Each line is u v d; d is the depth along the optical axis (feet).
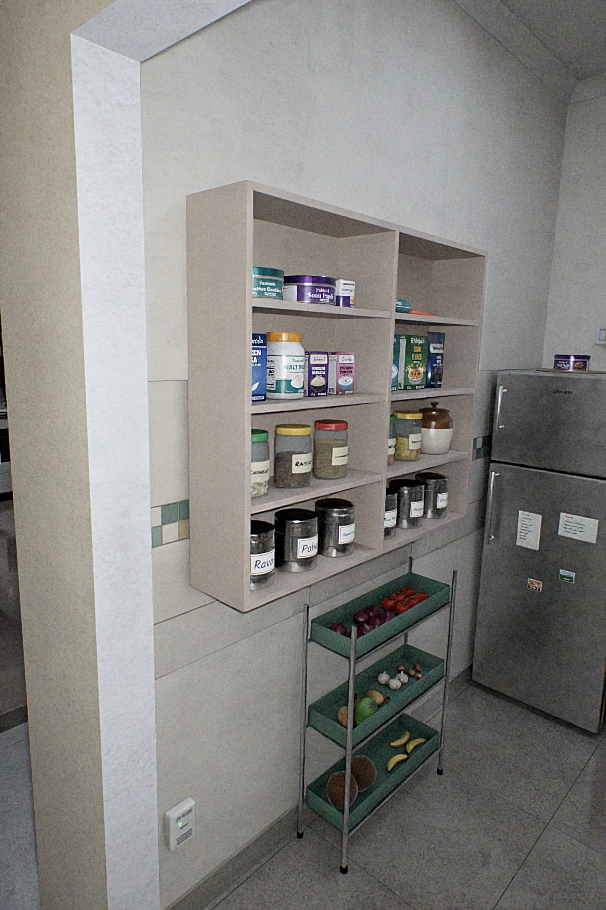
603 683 7.935
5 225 3.695
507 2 6.945
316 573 5.091
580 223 9.319
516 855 6.267
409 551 7.525
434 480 6.699
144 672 3.799
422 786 7.219
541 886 5.911
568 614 8.135
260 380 4.508
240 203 3.952
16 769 7.332
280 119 4.951
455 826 6.627
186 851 5.362
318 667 6.467
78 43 2.941
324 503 5.526
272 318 5.129
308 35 5.049
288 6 4.843
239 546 4.391
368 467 5.695
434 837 6.471
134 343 3.409
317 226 5.074
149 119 4.079
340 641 5.725
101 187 3.133
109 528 3.461
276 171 5.001
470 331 6.686
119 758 3.750
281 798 6.308
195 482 4.680
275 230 5.009
